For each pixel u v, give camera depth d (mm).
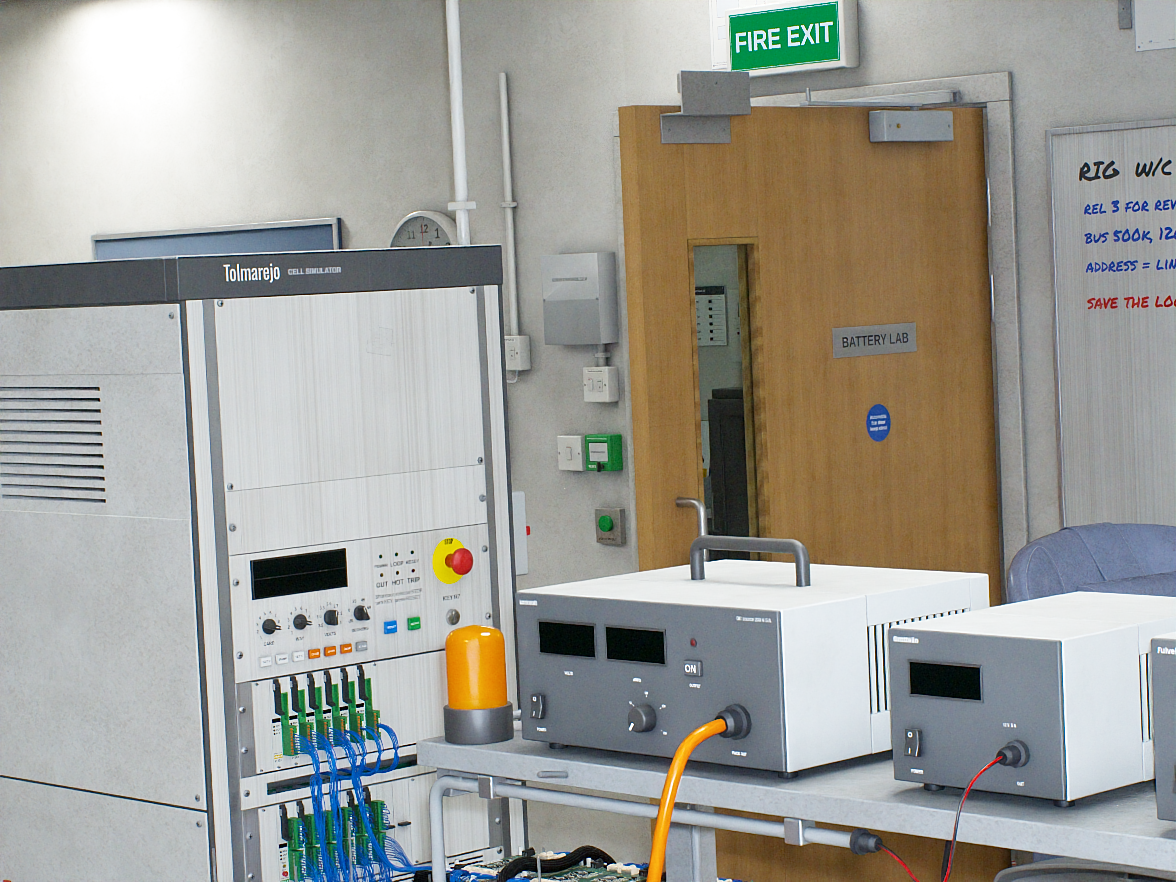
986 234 6139
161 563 3997
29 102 8734
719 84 5473
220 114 8054
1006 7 6070
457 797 4279
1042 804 2084
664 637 2292
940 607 2339
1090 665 2063
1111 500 5951
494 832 4331
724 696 2251
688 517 5511
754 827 2219
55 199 8671
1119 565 5161
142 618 4039
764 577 2433
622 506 7013
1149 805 2062
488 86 7249
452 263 4266
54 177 8667
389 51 7514
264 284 4024
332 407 4107
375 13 7543
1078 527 5189
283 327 4045
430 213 7382
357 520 4141
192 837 3991
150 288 3968
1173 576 5144
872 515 5888
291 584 4056
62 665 4193
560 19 7044
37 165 8727
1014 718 2072
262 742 4025
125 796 4109
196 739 3968
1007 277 6103
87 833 4178
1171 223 5796
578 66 7011
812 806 2172
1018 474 6120
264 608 4025
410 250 4209
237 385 3990
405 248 4202
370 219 7619
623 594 2355
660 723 2304
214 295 3964
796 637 2218
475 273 4298
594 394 6997
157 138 8276
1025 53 6044
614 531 7011
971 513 6113
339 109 7678
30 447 4215
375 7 7541
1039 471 6097
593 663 2355
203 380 3952
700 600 2288
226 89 8026
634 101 6882
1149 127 5816
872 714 2282
